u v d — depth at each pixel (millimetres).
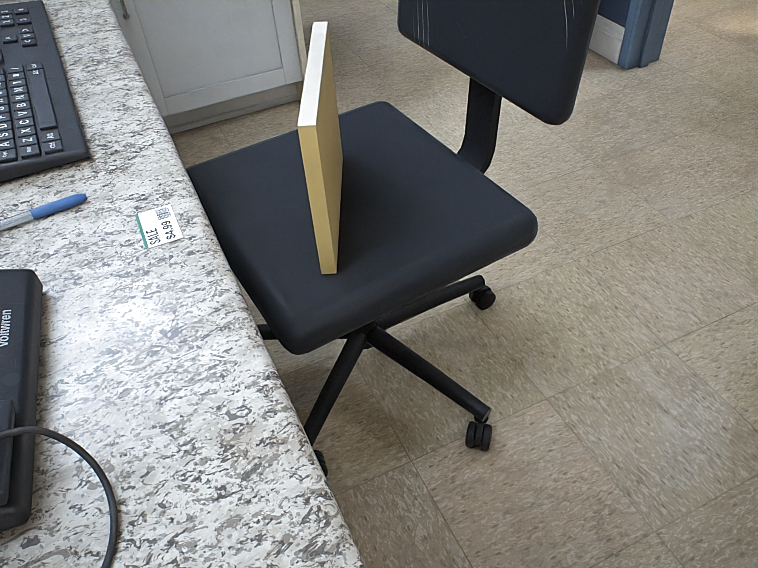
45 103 656
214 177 1107
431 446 1228
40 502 356
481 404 1179
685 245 1595
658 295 1479
